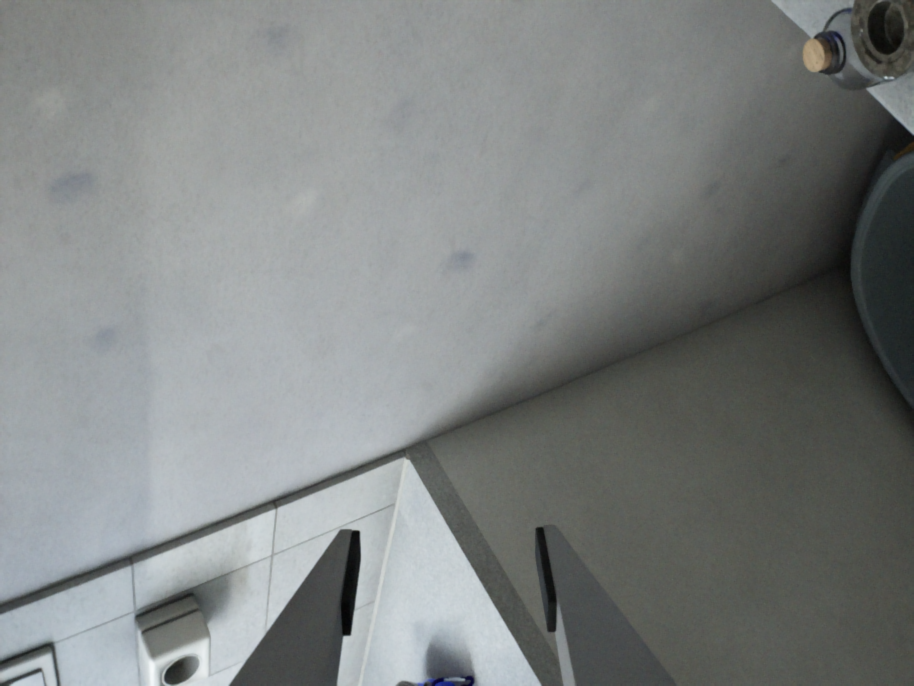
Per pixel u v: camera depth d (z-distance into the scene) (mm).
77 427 759
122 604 903
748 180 1128
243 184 722
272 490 949
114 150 641
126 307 722
